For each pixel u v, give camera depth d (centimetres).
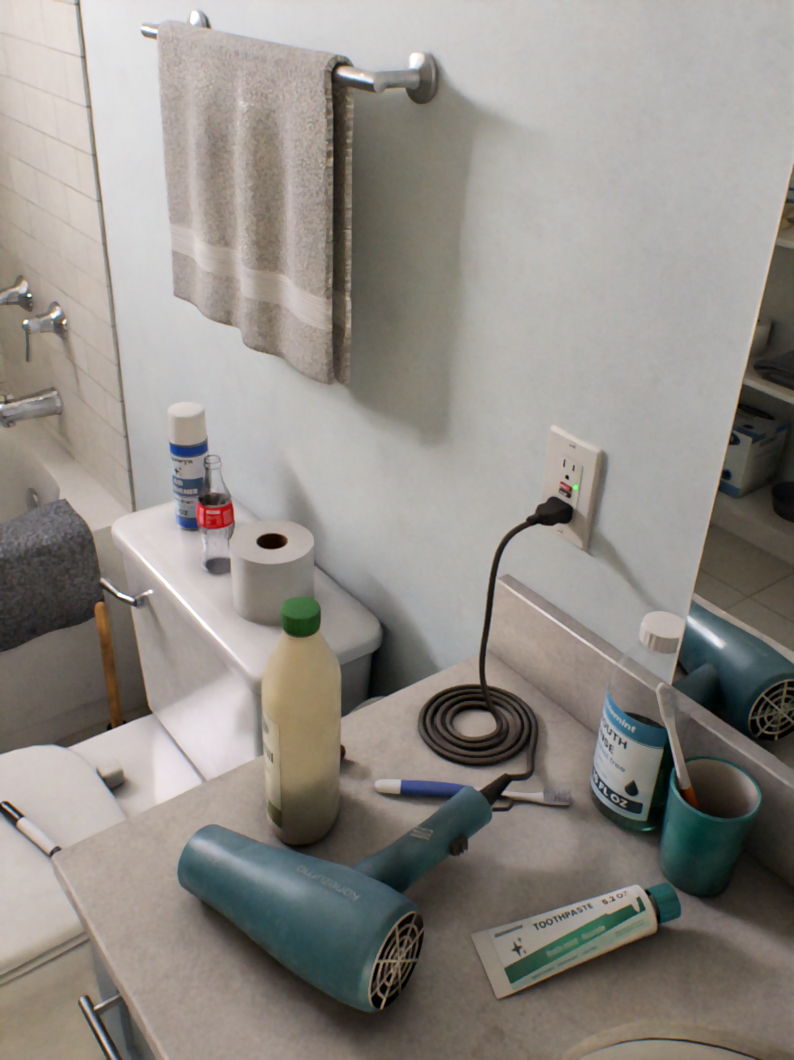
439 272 106.0
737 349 79.2
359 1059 73.2
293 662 81.1
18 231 212.6
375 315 117.7
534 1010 77.1
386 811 93.7
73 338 204.1
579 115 85.1
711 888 86.1
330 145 101.5
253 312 121.3
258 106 109.1
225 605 136.1
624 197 83.8
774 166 72.3
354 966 71.7
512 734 103.3
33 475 230.8
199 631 134.4
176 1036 74.2
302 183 105.7
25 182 200.1
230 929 82.2
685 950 82.2
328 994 74.1
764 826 88.6
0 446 241.8
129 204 164.7
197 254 131.0
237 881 78.9
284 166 110.3
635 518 93.4
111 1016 96.0
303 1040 74.3
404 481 122.9
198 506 138.1
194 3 130.1
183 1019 75.3
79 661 213.8
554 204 90.3
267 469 152.1
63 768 152.3
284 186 111.5
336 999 74.1
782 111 70.6
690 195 78.6
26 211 204.7
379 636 133.5
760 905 86.3
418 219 106.2
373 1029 75.2
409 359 114.8
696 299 81.0
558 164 88.5
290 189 109.0
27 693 209.2
